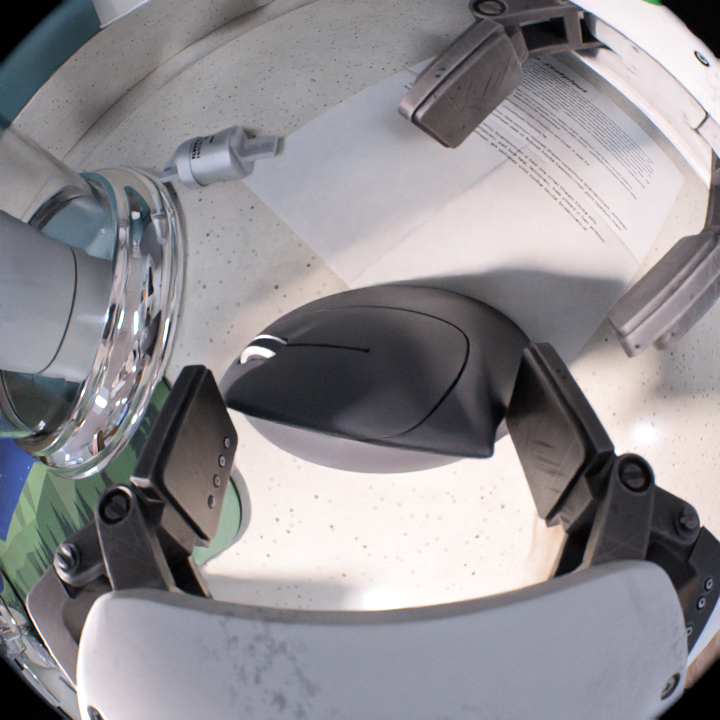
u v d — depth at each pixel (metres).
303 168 0.156
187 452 0.072
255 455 0.142
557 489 0.068
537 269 0.141
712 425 0.122
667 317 0.051
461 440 0.067
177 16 0.143
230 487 0.138
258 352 0.105
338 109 0.159
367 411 0.074
